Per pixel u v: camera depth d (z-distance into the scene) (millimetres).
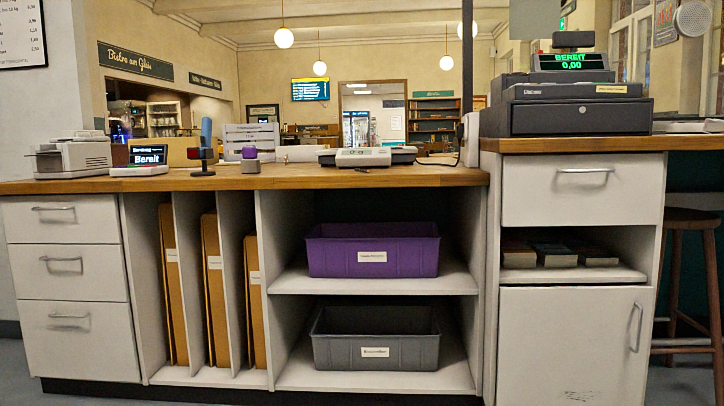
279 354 1520
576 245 1449
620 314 1183
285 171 1485
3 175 1911
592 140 1096
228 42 9899
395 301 2181
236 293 1536
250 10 7721
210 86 8992
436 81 10221
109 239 1389
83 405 1507
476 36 9952
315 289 1383
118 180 1332
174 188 1317
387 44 10179
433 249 1431
